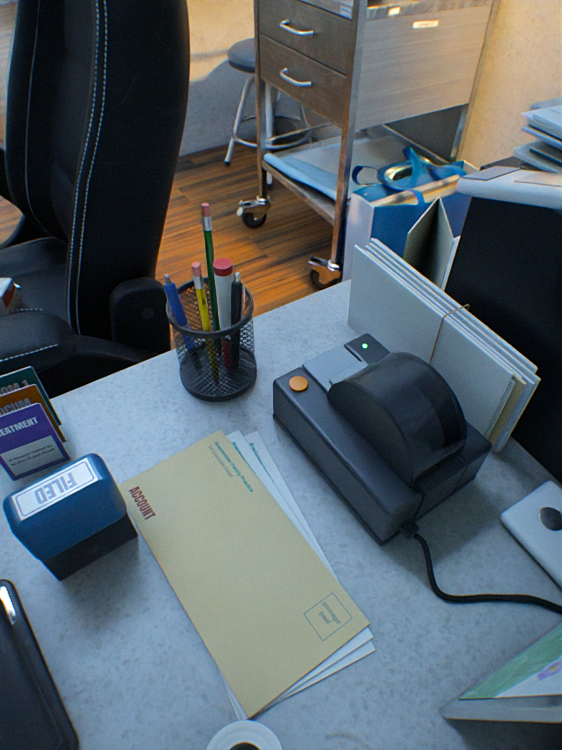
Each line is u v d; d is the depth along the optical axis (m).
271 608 0.391
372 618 0.390
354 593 0.403
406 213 1.449
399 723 0.343
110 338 0.695
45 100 0.795
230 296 0.473
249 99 2.419
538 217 0.379
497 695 0.290
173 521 0.437
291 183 1.701
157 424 0.509
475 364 0.440
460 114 1.613
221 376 0.501
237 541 0.426
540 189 0.299
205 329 0.456
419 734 0.339
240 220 2.059
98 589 0.402
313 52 1.325
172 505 0.447
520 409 0.436
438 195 1.539
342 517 0.446
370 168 1.688
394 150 1.727
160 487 0.458
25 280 0.942
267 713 0.347
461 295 0.485
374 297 0.530
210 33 2.123
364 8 1.127
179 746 0.334
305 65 1.377
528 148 0.384
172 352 0.574
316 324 0.605
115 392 0.535
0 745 0.295
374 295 0.529
